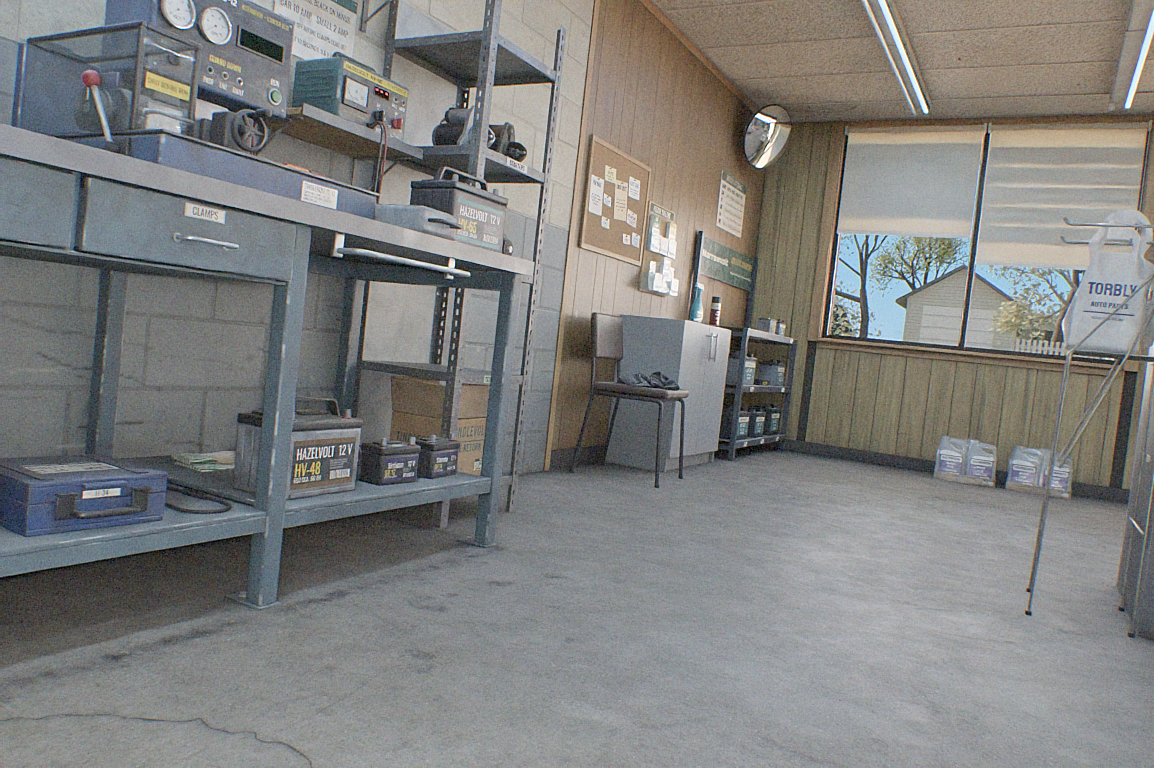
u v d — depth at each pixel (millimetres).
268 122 2524
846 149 6654
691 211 5636
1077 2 4172
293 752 1270
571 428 4527
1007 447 6024
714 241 6001
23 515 1467
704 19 4944
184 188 1550
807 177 6743
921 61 5212
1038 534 2807
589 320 4564
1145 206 5632
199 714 1354
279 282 1822
